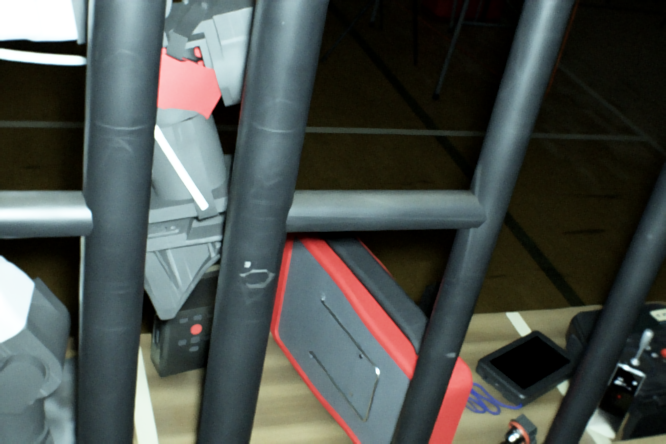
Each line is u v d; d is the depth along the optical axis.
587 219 3.422
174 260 0.633
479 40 5.106
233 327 0.529
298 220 0.503
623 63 5.273
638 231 0.625
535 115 0.516
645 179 3.857
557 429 0.722
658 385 0.949
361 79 4.233
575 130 4.192
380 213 0.520
